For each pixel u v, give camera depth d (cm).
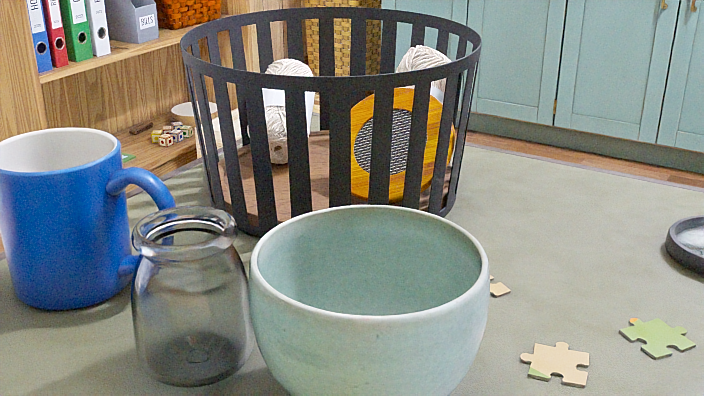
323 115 74.4
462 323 34.7
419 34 69.2
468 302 34.7
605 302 50.4
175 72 288.6
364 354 33.4
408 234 43.2
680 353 45.5
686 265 54.1
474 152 74.4
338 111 51.6
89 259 48.3
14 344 46.2
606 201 64.4
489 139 286.9
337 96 51.1
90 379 43.2
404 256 43.8
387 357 33.5
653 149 263.5
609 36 250.2
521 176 69.1
